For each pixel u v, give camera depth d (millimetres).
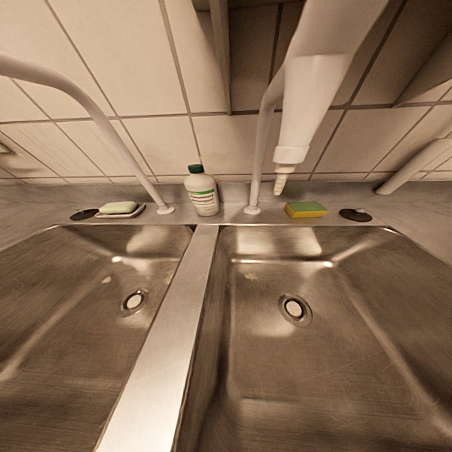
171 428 99
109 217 348
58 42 177
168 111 235
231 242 368
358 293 347
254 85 204
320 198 381
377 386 231
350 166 308
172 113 237
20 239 292
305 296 359
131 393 113
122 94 218
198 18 159
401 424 195
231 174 340
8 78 208
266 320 316
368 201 383
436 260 220
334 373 244
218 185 356
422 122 233
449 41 157
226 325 300
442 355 209
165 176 353
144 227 335
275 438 176
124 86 210
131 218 351
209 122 246
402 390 226
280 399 221
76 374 253
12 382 243
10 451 148
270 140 268
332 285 381
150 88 211
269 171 327
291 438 176
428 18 153
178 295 180
